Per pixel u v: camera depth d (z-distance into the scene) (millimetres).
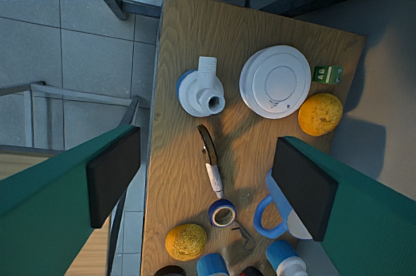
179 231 402
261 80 330
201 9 315
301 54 333
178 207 409
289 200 61
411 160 318
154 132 357
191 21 317
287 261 435
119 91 1091
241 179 418
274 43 351
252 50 348
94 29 989
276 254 459
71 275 429
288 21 345
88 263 428
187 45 326
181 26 317
